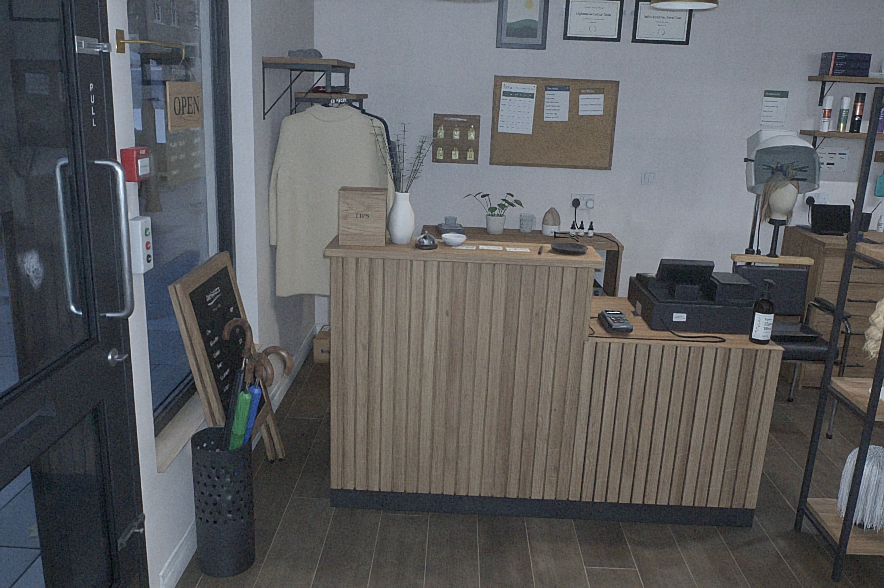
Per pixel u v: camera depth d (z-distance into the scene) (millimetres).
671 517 2947
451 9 4400
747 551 2790
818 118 4496
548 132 4558
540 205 4688
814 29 4364
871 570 2696
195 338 2620
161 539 2375
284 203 3542
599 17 4374
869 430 2467
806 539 2879
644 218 4689
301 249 3658
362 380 2824
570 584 2566
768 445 3664
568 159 4596
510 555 2716
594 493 2922
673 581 2601
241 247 3378
